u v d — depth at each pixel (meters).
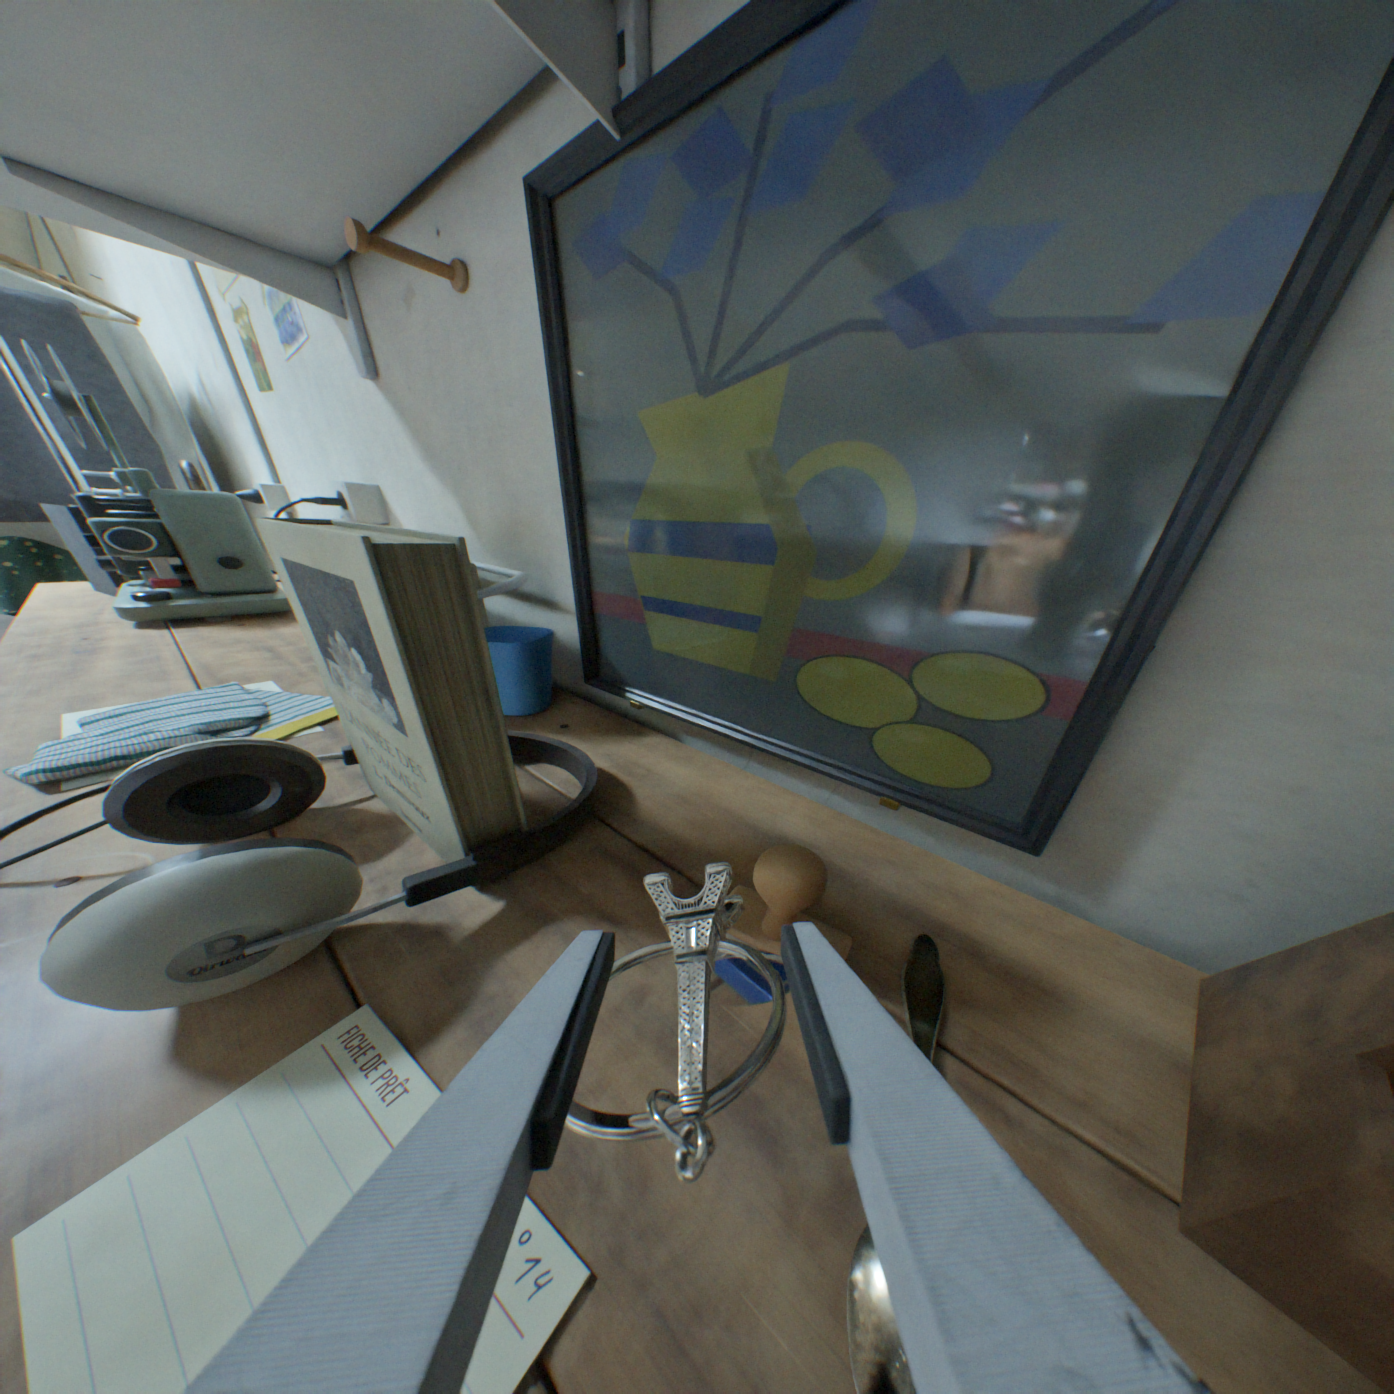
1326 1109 0.118
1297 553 0.159
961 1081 0.162
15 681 0.444
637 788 0.326
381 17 0.232
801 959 0.070
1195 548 0.162
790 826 0.294
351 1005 0.176
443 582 0.169
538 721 0.421
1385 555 0.148
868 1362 0.104
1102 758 0.217
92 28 0.246
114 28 0.245
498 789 0.221
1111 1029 0.182
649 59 0.232
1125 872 0.229
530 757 0.352
